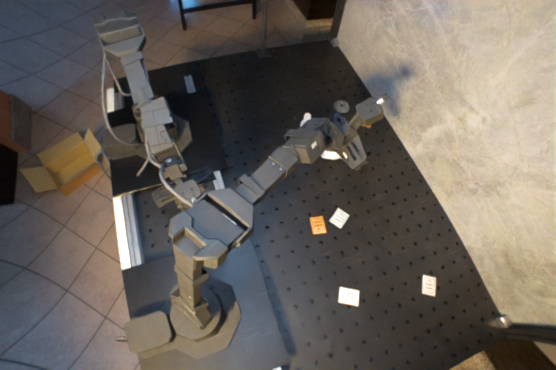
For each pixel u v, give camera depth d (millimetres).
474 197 891
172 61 2485
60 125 2086
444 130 938
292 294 861
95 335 1482
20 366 1417
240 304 801
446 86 874
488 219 856
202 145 1028
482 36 705
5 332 1473
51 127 2071
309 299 859
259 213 969
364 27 1170
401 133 1152
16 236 1683
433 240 982
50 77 2298
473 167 865
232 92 1204
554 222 668
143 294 787
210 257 417
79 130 2079
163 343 690
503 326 850
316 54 1364
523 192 717
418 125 1049
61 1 2737
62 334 1469
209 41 2645
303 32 2287
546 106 623
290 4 2334
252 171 1040
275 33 2780
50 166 1830
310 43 1399
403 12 935
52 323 1489
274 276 880
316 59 1347
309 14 2191
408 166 1113
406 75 1031
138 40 630
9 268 1602
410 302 880
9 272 1592
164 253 881
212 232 446
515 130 694
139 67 629
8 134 1862
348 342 814
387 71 1124
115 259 1686
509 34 654
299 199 1006
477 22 708
